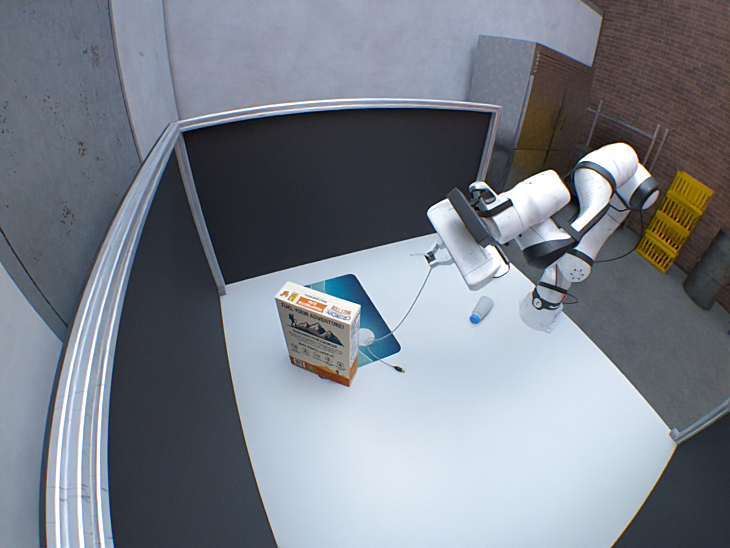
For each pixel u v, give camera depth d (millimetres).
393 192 1230
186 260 670
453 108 1041
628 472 607
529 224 512
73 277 388
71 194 408
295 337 784
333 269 1256
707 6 1214
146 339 322
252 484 580
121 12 597
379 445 730
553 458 681
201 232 934
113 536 118
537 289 1010
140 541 142
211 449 422
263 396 814
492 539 533
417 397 843
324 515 583
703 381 1544
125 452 187
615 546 441
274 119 837
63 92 353
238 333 977
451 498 621
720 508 231
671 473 522
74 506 85
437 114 1066
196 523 248
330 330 697
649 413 746
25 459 164
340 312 677
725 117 1692
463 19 2153
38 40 233
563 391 848
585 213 548
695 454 479
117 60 627
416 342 996
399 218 1339
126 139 743
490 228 532
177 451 294
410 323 1058
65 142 381
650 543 339
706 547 187
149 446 234
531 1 2185
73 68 377
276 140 885
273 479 639
